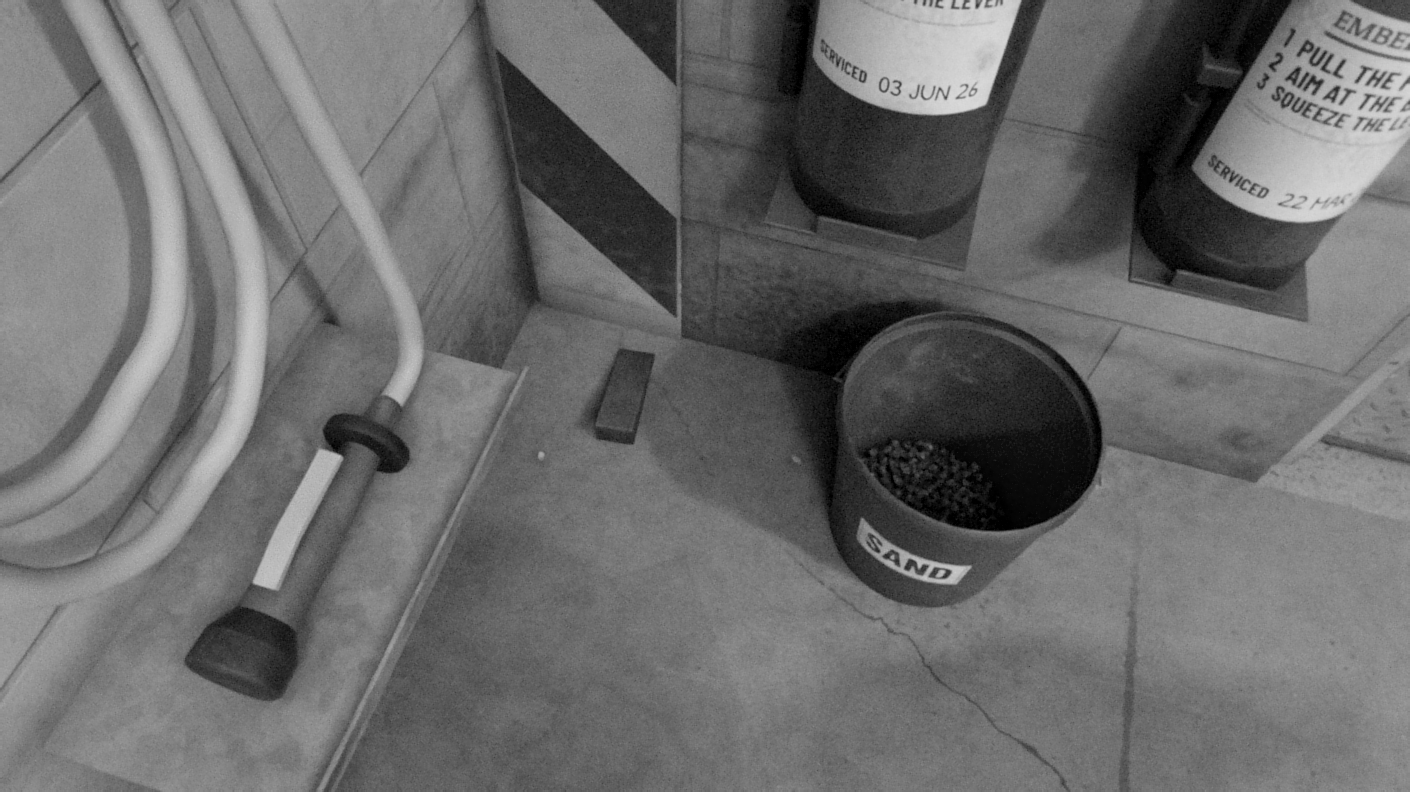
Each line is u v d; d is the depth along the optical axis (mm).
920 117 673
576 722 1005
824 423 1211
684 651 1049
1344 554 1128
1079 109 828
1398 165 785
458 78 928
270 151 680
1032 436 1050
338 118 751
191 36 580
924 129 682
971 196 777
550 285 1258
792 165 806
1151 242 777
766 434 1200
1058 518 870
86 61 512
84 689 630
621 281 1206
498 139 1055
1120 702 1028
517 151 1067
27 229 504
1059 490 987
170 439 655
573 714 1010
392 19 789
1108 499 1161
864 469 893
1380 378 1033
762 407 1222
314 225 756
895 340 1002
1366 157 637
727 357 1263
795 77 761
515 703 1014
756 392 1234
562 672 1033
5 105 473
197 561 680
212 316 665
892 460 1167
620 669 1037
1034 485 1058
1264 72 630
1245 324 973
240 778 602
